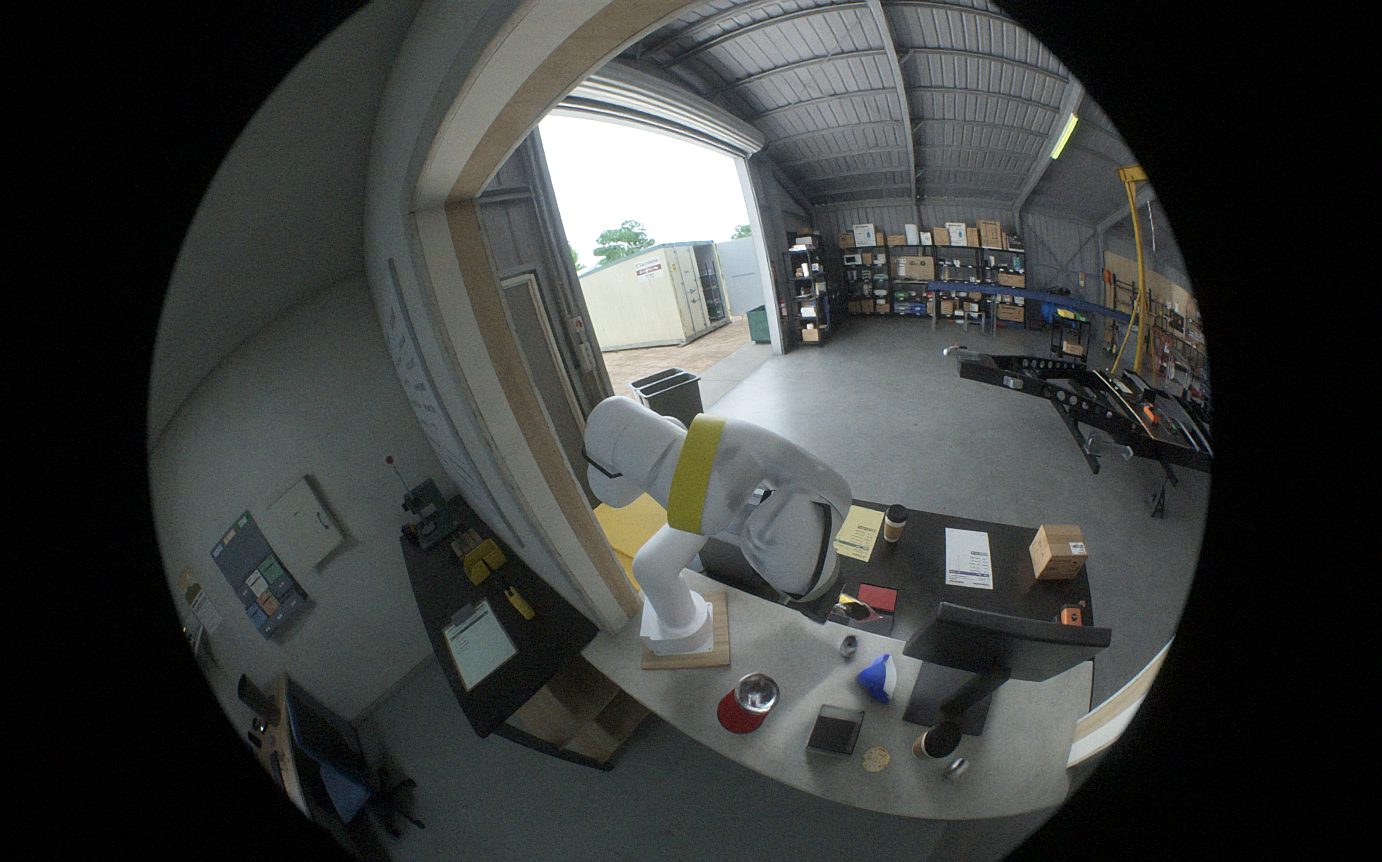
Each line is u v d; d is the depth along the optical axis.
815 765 0.318
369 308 1.141
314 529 0.915
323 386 0.993
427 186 0.227
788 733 0.389
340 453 1.110
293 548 0.782
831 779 0.283
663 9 0.083
